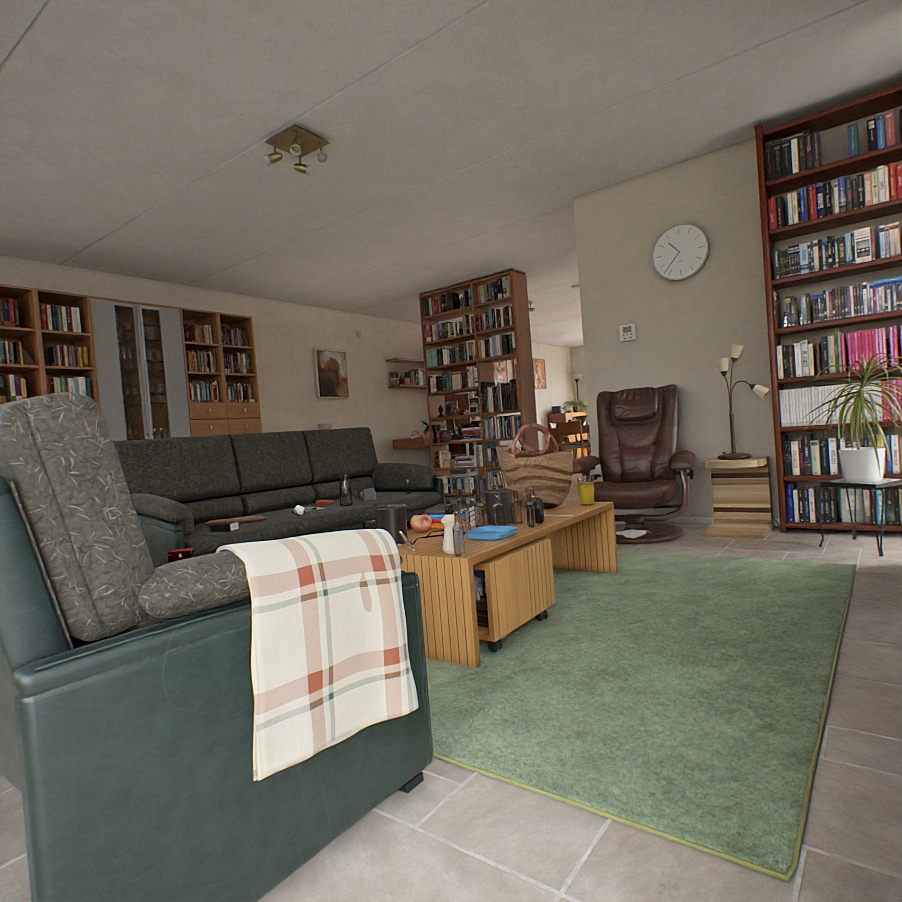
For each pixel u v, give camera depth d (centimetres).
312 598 110.7
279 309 724.4
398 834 118.0
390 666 123.4
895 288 335.2
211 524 315.1
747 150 394.9
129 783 83.8
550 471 289.7
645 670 183.4
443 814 123.1
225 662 96.4
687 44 287.3
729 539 367.3
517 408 671.6
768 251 368.2
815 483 384.5
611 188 452.7
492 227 524.2
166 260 544.0
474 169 405.7
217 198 419.8
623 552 349.1
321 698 110.1
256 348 695.3
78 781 78.8
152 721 86.6
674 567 304.9
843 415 352.2
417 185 424.3
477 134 358.3
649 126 365.0
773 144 365.3
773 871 99.8
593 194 461.7
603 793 123.9
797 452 369.9
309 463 402.5
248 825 98.5
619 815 116.9
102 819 80.8
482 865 107.7
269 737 101.4
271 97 304.0
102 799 81.0
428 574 205.7
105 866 80.8
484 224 515.0
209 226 470.5
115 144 337.4
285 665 104.9
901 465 339.3
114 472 89.8
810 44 295.0
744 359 404.9
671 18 267.6
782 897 95.5
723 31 279.6
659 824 113.4
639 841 110.7
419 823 120.9
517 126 352.5
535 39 274.8
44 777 75.8
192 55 267.2
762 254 393.8
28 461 80.9
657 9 261.0
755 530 368.2
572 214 507.4
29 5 230.9
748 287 400.3
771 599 241.7
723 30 278.9
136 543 91.8
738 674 175.0
